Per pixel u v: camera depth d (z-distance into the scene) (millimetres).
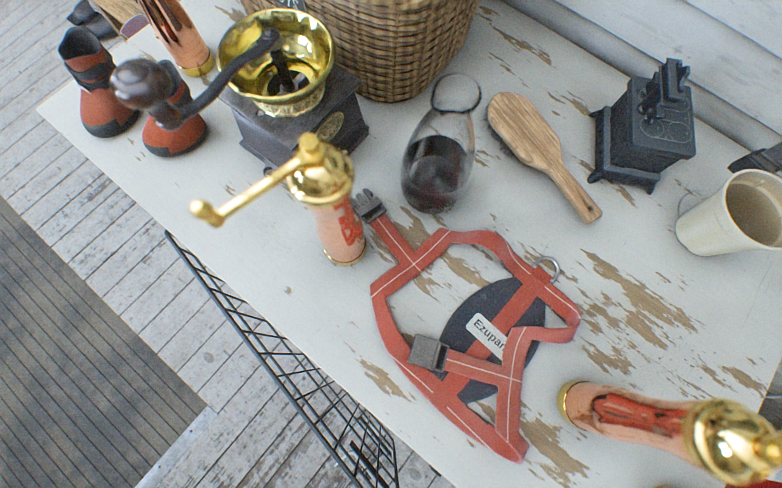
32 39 1301
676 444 230
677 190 467
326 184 239
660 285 428
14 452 903
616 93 511
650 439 260
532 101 501
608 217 452
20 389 947
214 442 930
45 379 957
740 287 430
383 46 388
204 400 960
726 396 393
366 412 964
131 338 997
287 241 430
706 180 473
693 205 461
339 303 410
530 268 426
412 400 382
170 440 926
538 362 397
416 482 918
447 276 423
